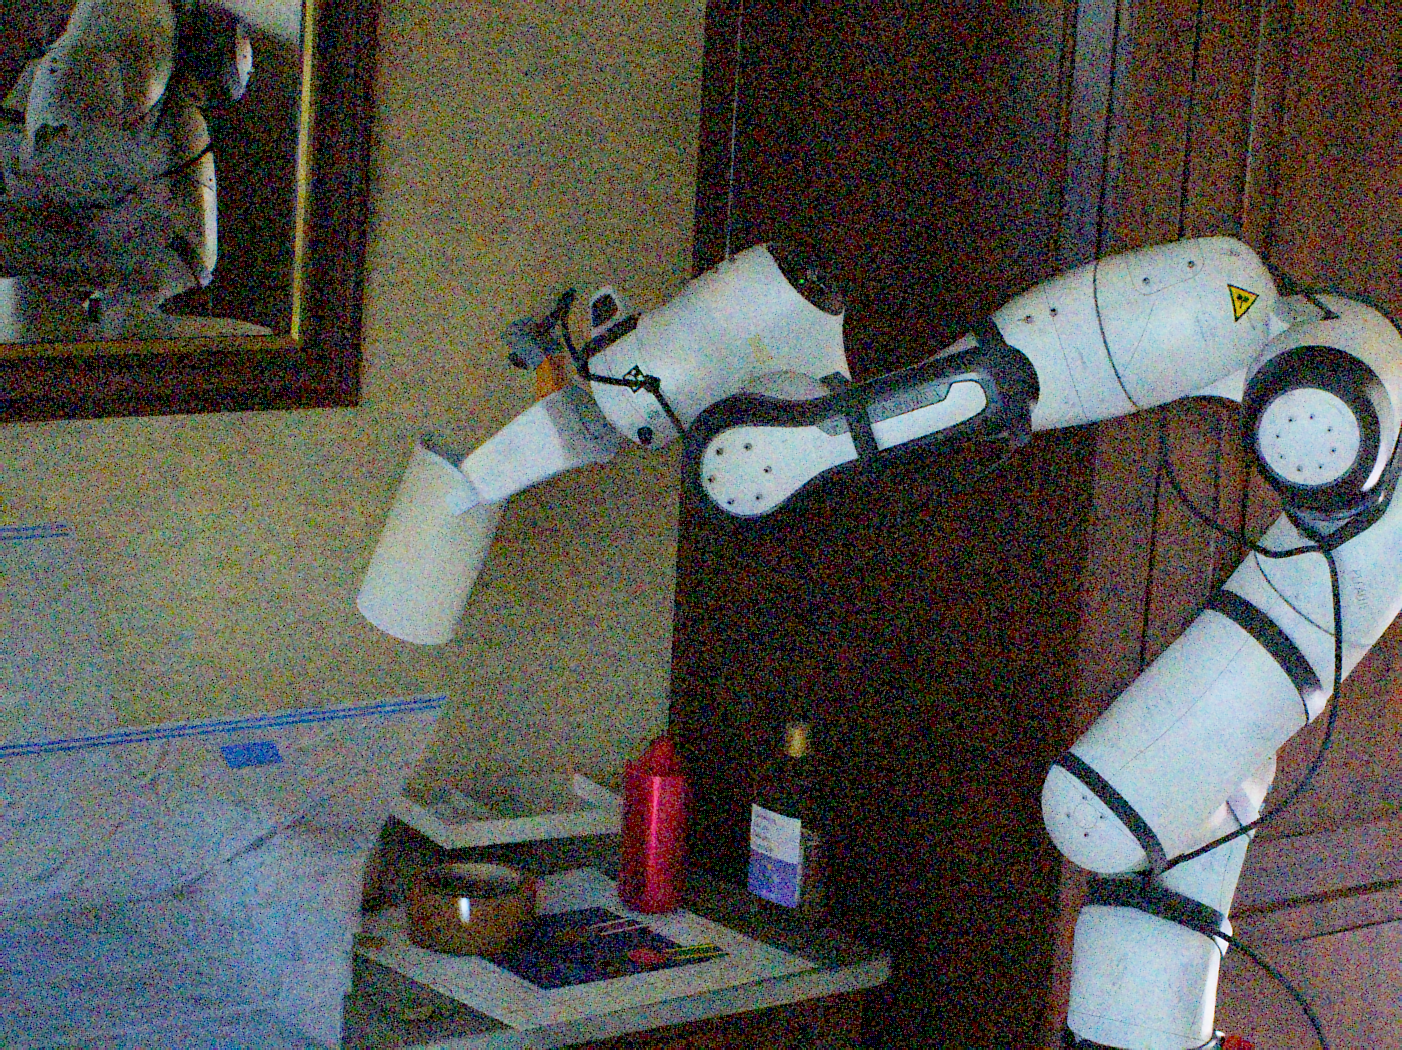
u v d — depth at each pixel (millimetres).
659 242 3105
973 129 2793
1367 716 3009
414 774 3074
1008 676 2834
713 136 3063
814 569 3019
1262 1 2718
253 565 2918
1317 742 2975
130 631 2858
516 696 3125
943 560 2882
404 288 2947
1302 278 2826
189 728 2234
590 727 3187
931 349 2864
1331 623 2418
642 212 3085
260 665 2945
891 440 2387
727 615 3126
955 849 2912
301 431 2916
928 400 2374
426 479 2566
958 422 2379
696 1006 2705
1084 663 2768
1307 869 3003
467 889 2827
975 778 2881
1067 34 2690
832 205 2944
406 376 2969
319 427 2926
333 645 2987
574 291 2537
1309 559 2408
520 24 2958
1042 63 2721
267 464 2903
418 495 2573
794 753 2836
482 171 2969
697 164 3111
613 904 2914
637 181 3074
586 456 2505
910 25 2839
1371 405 2306
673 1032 2711
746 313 2452
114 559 2833
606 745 3203
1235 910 2966
